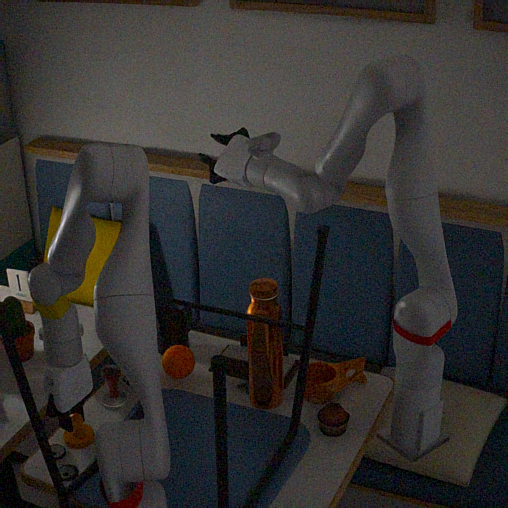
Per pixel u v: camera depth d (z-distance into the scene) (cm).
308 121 222.3
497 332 219.1
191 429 170.4
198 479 157.0
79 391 162.8
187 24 224.2
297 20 210.7
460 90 201.1
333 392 177.9
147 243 125.6
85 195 125.1
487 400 208.8
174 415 174.5
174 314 197.6
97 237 249.1
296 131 225.1
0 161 258.2
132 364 120.3
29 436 255.8
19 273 210.7
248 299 245.3
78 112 252.7
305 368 160.4
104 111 248.5
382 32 202.9
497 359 219.5
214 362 114.5
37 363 194.0
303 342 158.7
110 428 119.3
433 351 155.5
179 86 233.9
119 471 117.3
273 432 169.0
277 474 157.8
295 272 235.8
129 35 233.2
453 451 191.4
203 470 159.3
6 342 131.7
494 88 197.2
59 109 255.3
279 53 217.0
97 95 247.0
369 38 205.0
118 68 239.7
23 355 193.2
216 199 237.6
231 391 183.5
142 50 233.7
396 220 146.5
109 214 256.5
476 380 224.0
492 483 193.0
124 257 123.3
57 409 163.6
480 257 211.1
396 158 145.6
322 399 177.4
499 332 217.1
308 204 161.7
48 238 258.9
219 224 240.2
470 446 193.7
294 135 225.9
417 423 159.6
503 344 216.9
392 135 214.1
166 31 227.8
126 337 120.2
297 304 239.0
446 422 198.7
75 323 154.4
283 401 179.9
